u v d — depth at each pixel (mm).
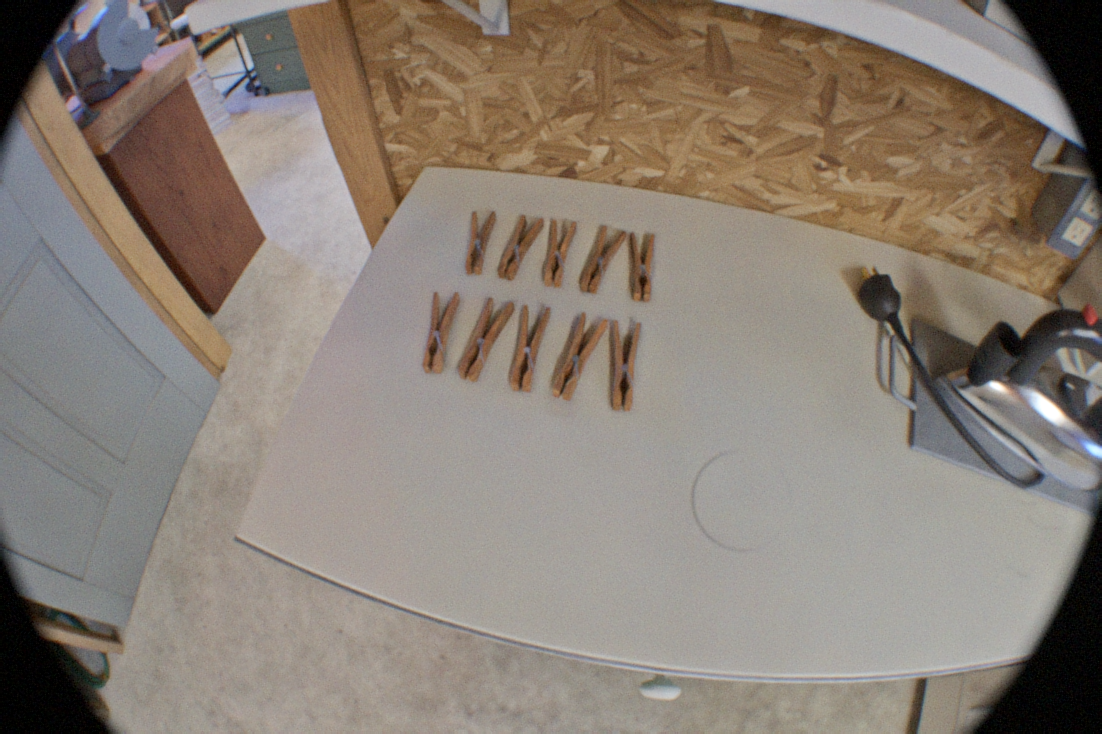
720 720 886
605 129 448
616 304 413
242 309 1623
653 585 291
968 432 309
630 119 432
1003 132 289
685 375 373
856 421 342
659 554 302
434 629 1052
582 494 328
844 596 271
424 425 361
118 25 786
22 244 637
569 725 912
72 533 825
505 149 496
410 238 467
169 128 1177
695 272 428
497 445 350
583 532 314
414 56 418
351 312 422
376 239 641
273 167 2116
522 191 496
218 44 3649
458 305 419
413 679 981
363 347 401
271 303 1628
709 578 290
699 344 388
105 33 756
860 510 303
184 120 1228
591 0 341
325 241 1780
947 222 396
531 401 368
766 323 396
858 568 280
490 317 411
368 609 1077
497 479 336
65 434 823
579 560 303
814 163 408
